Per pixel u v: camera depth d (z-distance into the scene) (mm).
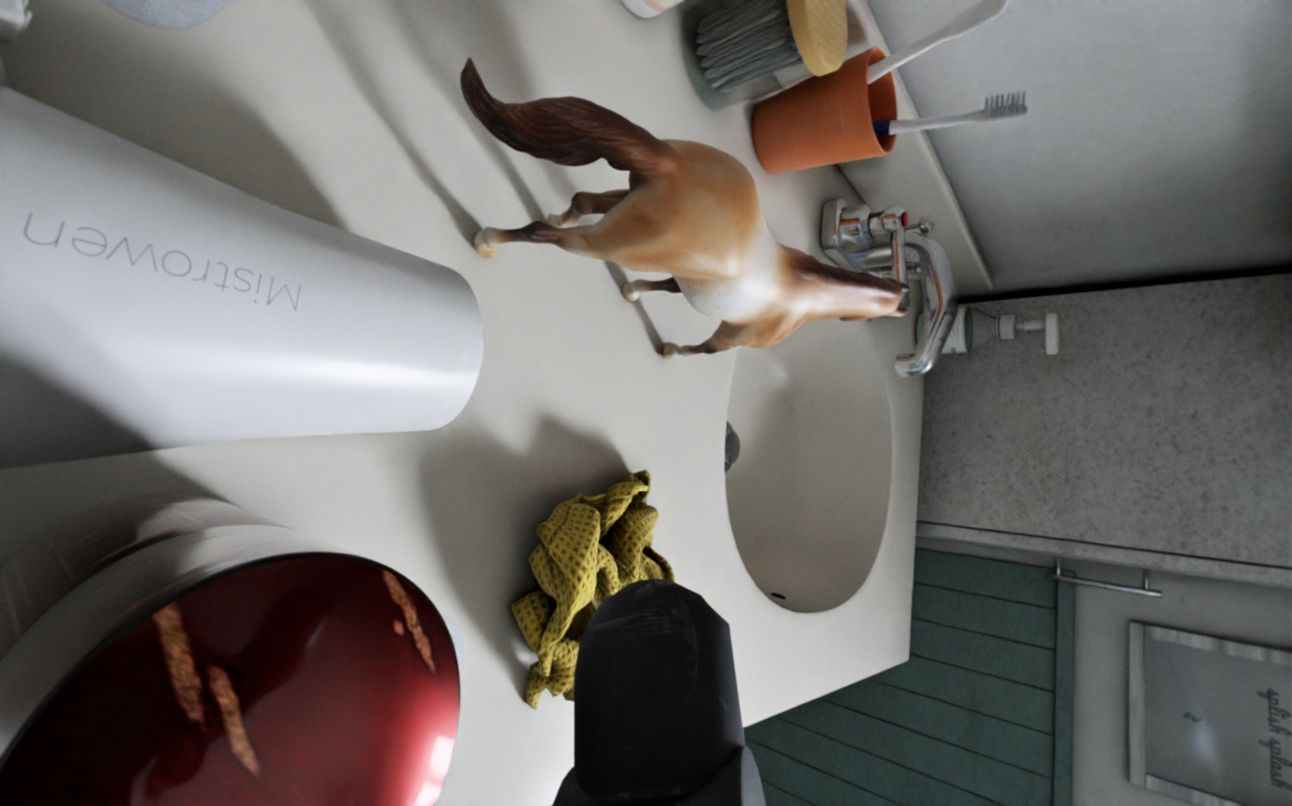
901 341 813
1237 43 443
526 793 304
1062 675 1105
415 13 257
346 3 234
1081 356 832
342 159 233
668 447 399
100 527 154
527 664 305
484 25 285
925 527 916
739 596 473
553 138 217
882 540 760
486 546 285
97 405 127
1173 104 509
